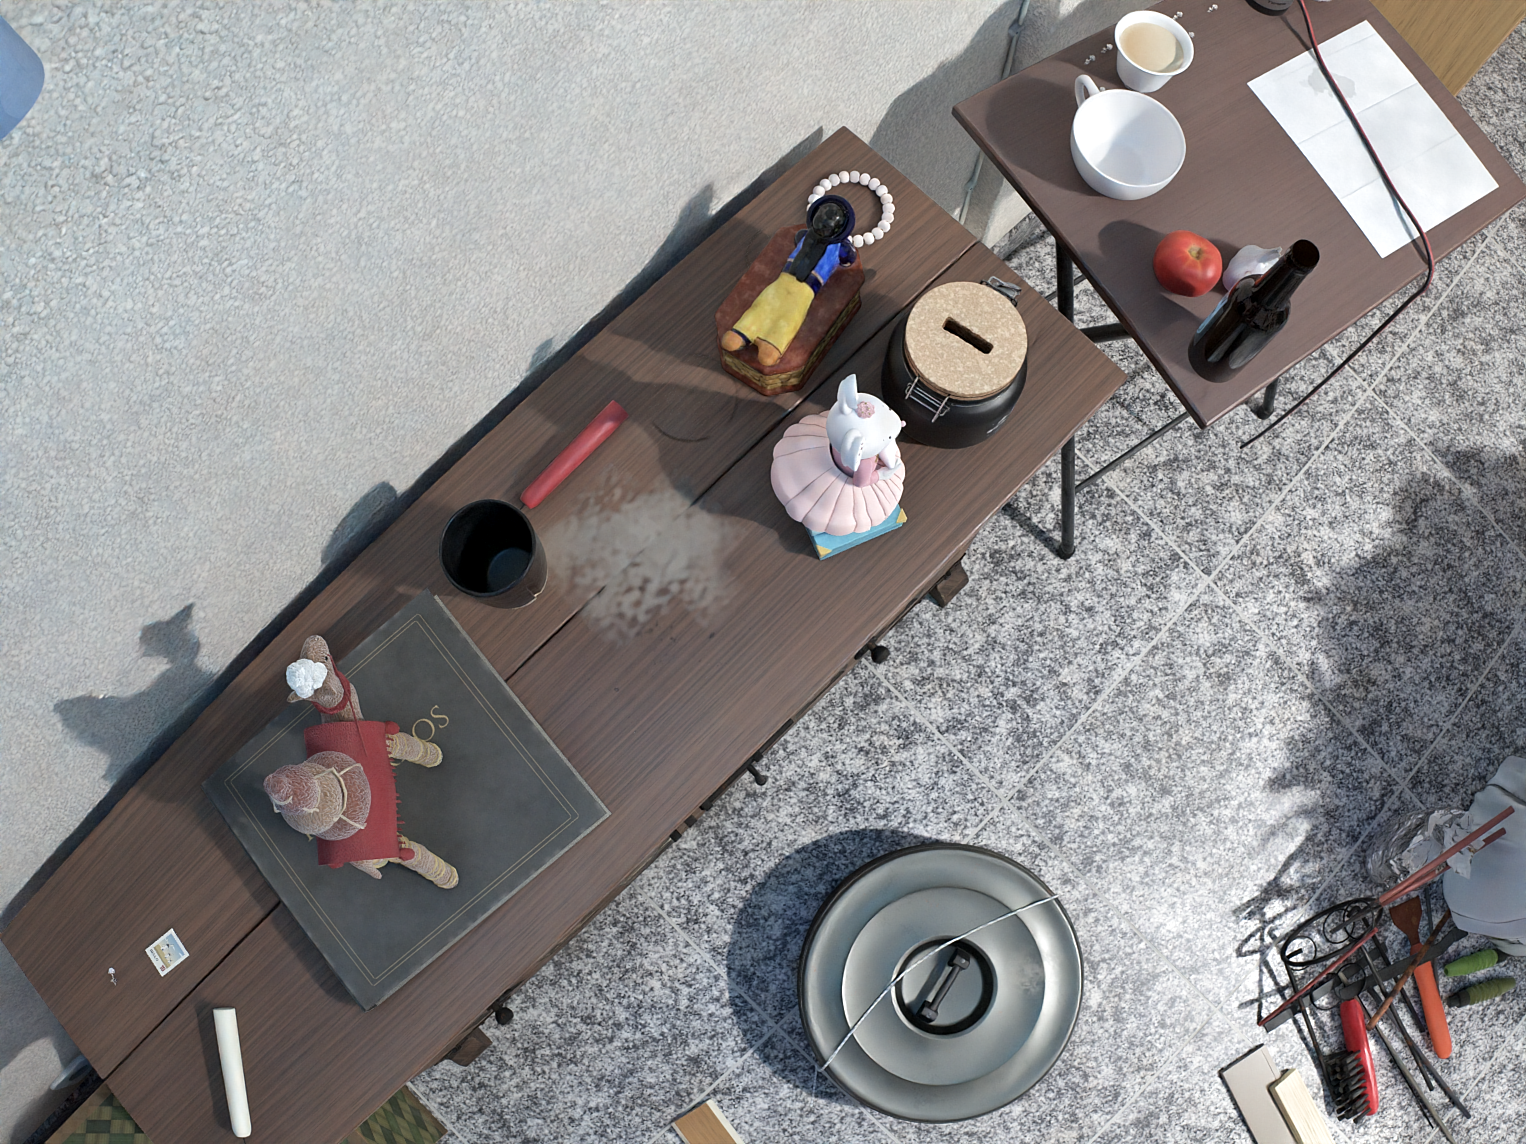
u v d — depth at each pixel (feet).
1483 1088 5.335
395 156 2.214
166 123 1.662
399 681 3.139
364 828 2.555
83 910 3.099
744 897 5.590
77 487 2.155
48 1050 4.375
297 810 2.258
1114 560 5.920
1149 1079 5.395
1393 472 6.023
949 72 4.094
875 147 4.154
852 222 3.086
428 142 2.261
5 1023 3.769
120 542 2.421
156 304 1.972
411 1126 5.043
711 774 3.197
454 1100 5.374
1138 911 5.568
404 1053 3.035
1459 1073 5.357
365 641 3.161
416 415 3.124
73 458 2.081
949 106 4.377
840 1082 5.021
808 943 5.154
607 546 3.320
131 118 1.591
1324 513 5.974
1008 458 3.375
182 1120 2.976
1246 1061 5.364
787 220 3.527
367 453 3.065
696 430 3.391
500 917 3.116
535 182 2.692
